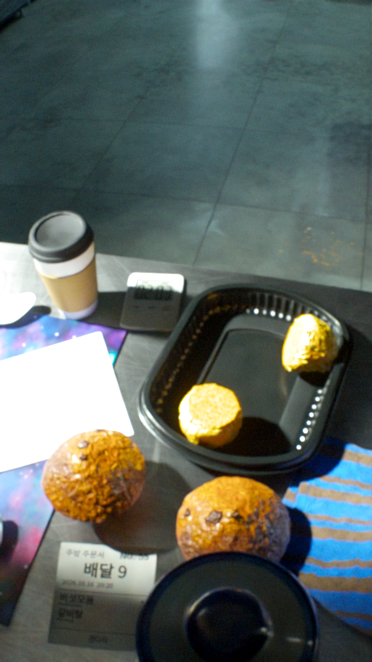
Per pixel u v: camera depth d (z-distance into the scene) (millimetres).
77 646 411
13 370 591
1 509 491
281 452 510
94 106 3022
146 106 2969
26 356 602
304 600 306
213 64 3273
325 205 2320
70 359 596
